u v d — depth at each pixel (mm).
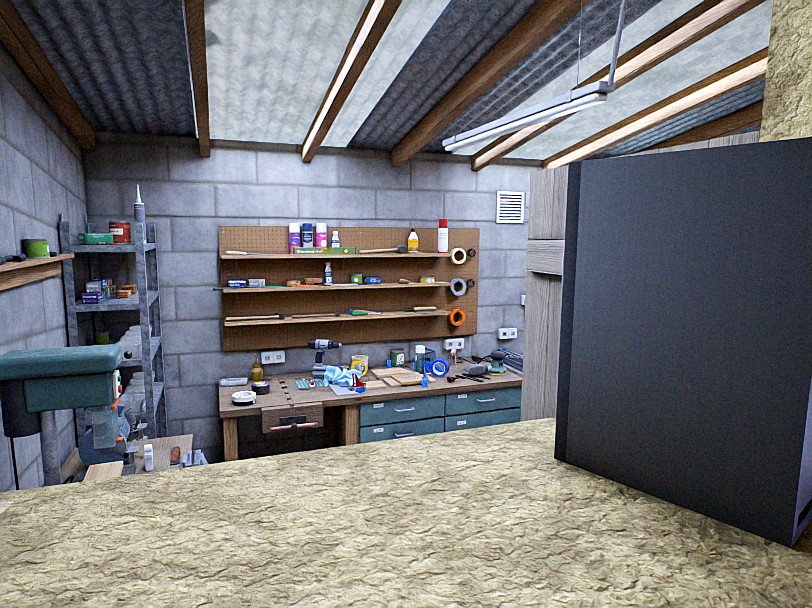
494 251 3896
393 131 3179
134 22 1915
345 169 3431
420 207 3645
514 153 3750
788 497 397
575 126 3293
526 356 1770
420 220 3662
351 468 528
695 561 383
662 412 464
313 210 3395
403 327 3676
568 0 1750
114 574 363
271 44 2136
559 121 2841
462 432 625
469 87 2437
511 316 4020
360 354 3639
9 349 1782
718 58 2450
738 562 382
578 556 387
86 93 2459
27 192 2021
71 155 2685
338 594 345
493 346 4001
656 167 450
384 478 507
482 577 363
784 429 396
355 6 1889
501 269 3935
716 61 2469
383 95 2655
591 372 513
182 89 2502
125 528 419
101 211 2985
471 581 359
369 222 3535
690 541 407
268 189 3282
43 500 462
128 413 2403
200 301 3232
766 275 396
